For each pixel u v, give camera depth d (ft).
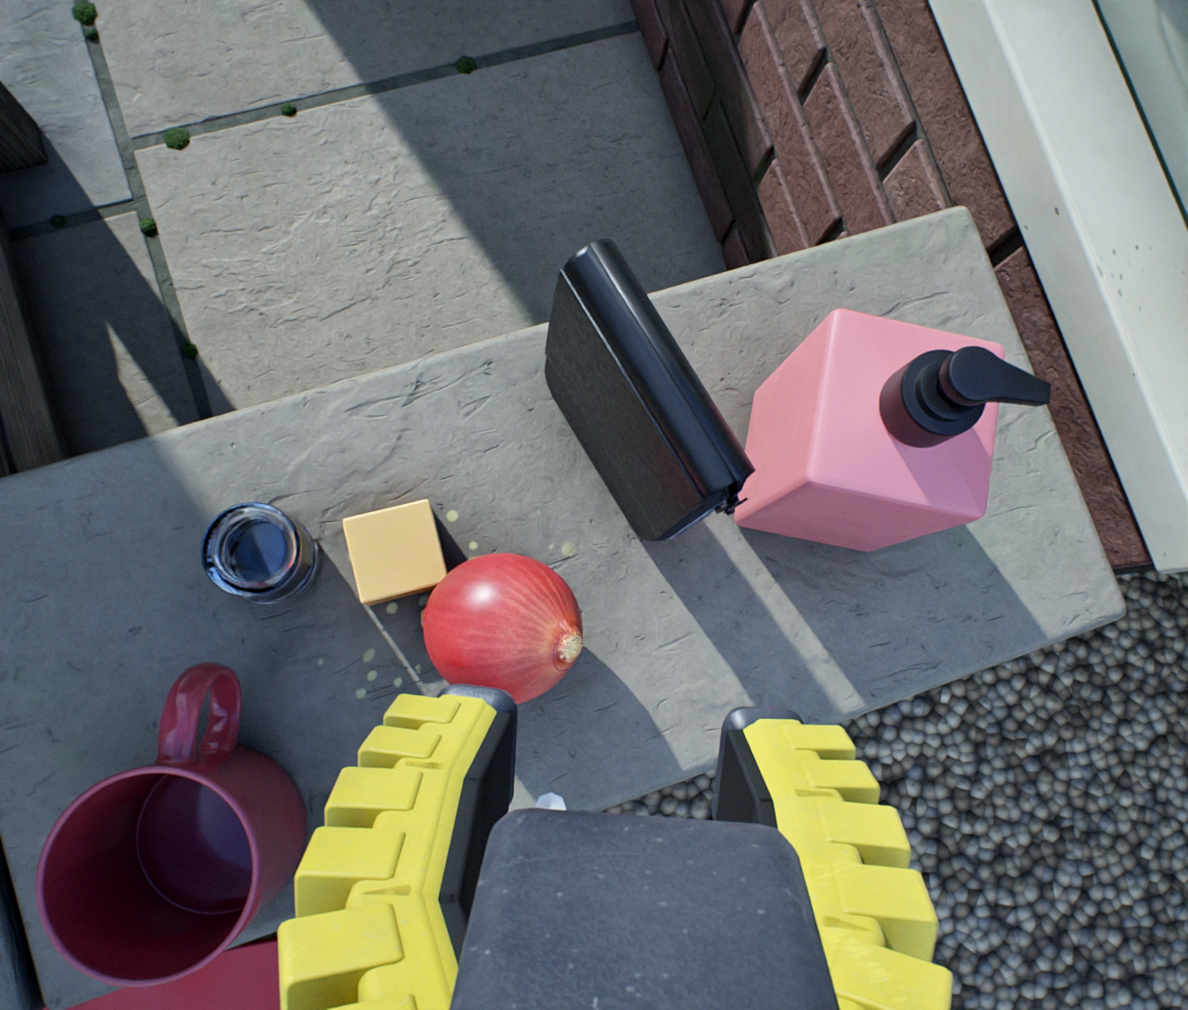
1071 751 3.248
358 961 0.330
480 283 3.584
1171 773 3.278
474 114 3.679
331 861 0.379
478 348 1.668
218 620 1.551
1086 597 1.728
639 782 1.590
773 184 3.048
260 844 1.228
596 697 1.602
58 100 3.498
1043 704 3.261
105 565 1.543
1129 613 3.345
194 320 3.441
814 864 0.402
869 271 1.773
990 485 1.739
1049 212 1.822
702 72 3.316
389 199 3.591
